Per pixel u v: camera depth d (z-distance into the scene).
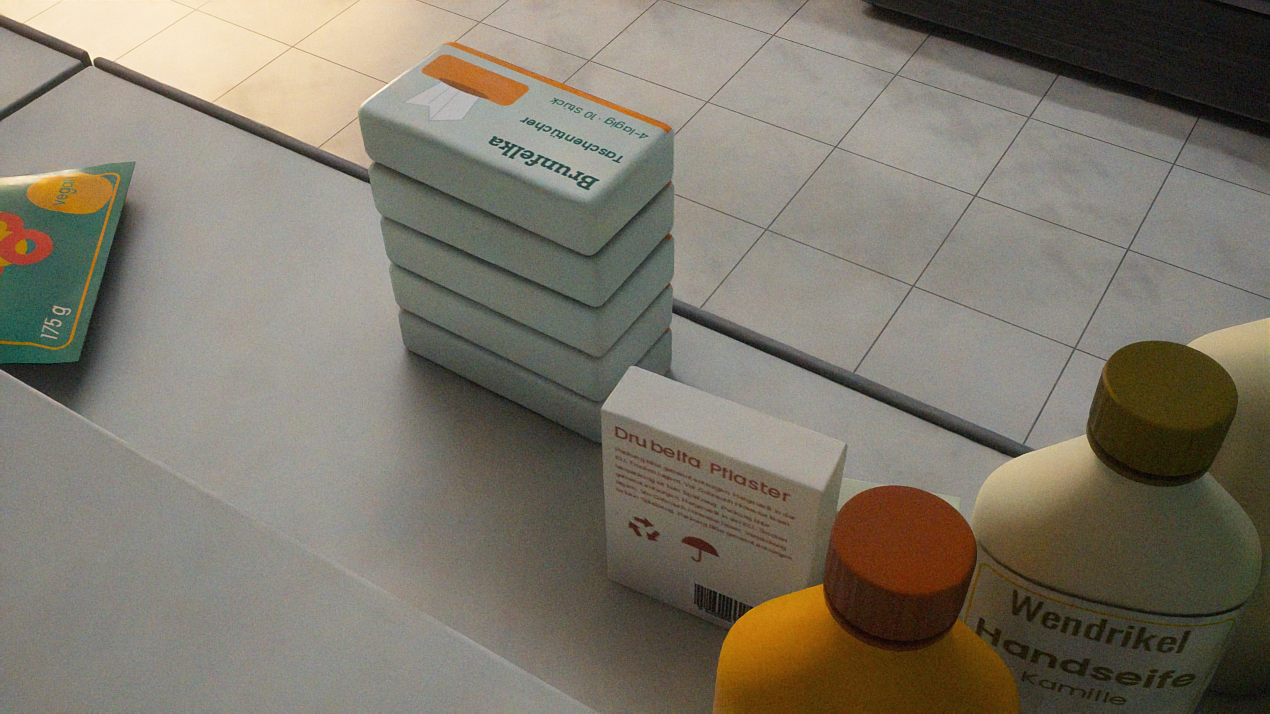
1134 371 0.302
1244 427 0.358
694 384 0.538
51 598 0.211
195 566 0.215
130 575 0.214
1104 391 0.301
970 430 0.516
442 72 0.476
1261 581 0.391
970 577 0.265
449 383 0.539
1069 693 0.354
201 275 0.587
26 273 0.556
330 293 0.578
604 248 0.447
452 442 0.517
